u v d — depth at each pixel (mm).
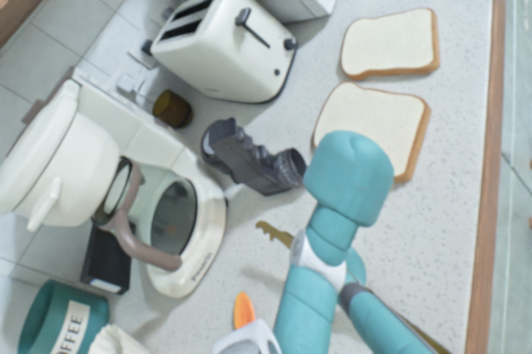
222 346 60
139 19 709
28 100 570
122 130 459
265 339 59
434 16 307
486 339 171
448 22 300
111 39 669
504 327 250
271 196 344
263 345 57
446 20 303
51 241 554
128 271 453
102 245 458
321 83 395
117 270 442
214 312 304
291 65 458
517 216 301
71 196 286
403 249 216
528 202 327
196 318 316
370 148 77
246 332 60
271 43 443
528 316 285
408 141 252
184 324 322
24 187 263
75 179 291
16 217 531
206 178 410
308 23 504
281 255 288
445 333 173
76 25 635
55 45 608
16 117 555
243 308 277
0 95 547
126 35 688
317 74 411
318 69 416
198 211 368
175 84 733
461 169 218
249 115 476
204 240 339
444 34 296
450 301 180
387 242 227
